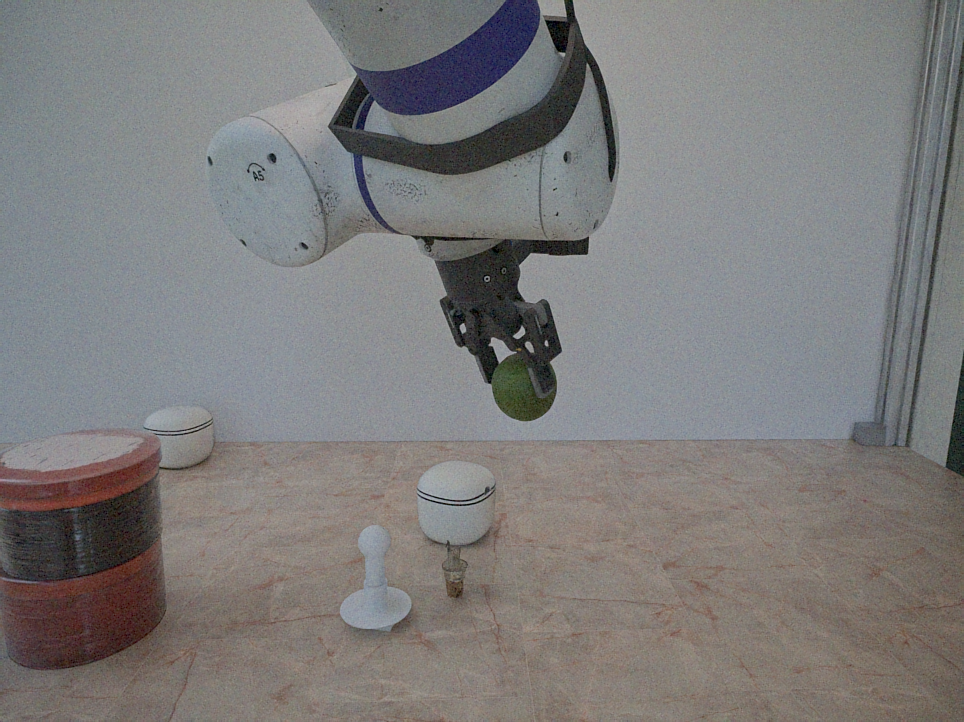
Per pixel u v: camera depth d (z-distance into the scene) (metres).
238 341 1.132
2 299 1.093
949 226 1.196
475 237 0.418
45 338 1.110
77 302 1.102
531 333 0.596
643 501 0.952
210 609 0.677
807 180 1.138
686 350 1.185
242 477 1.013
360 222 0.429
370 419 1.174
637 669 0.598
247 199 0.413
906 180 1.149
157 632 0.638
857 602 0.710
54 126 1.046
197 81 1.046
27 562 0.565
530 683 0.578
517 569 0.764
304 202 0.393
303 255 0.420
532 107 0.320
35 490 0.547
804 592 0.727
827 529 0.876
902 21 1.095
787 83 1.103
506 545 0.819
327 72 1.055
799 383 1.211
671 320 1.172
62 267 1.089
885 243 1.169
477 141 0.327
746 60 1.092
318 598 0.699
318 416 1.167
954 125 1.165
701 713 0.547
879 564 0.789
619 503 0.944
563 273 1.143
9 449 0.608
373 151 0.377
